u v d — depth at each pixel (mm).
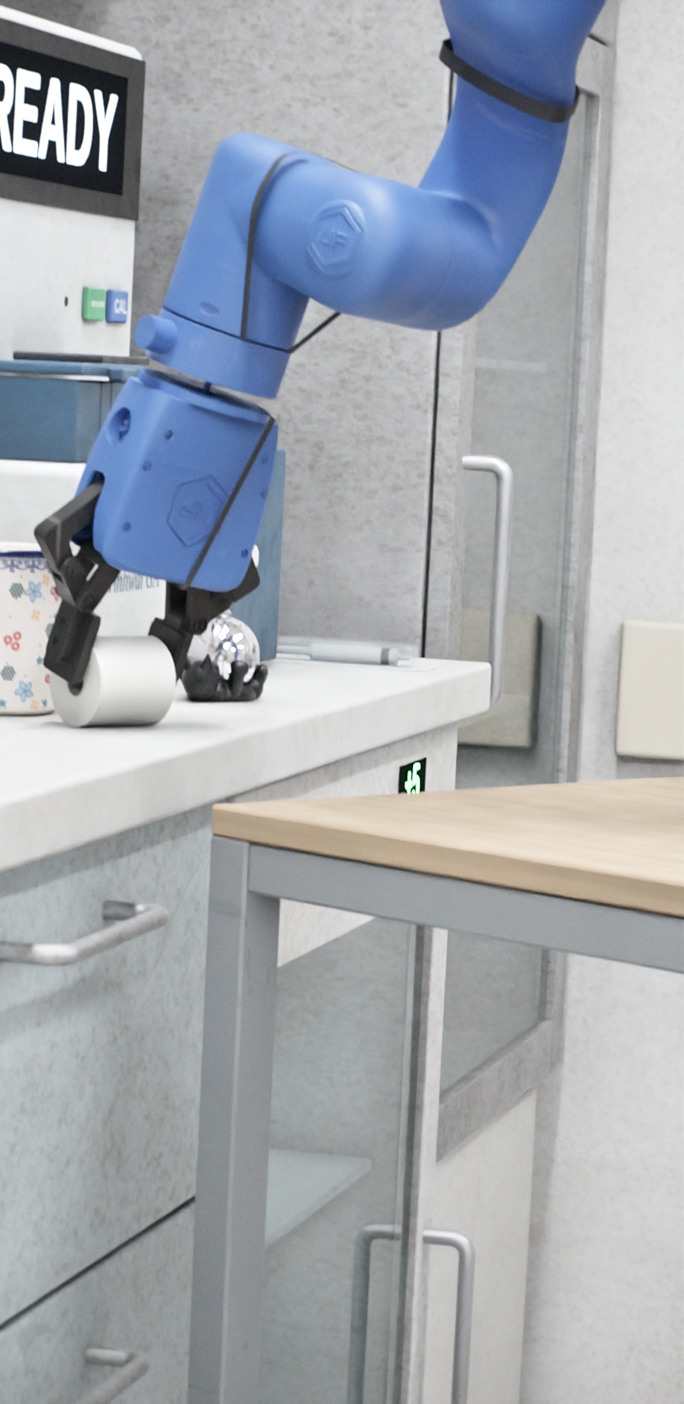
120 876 1962
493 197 2052
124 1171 2002
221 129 2819
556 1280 3401
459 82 2050
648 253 3319
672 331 3319
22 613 2112
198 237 2028
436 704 2556
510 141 2040
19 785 1772
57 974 1871
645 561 3338
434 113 2778
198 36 2818
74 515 2033
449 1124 2921
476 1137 3120
